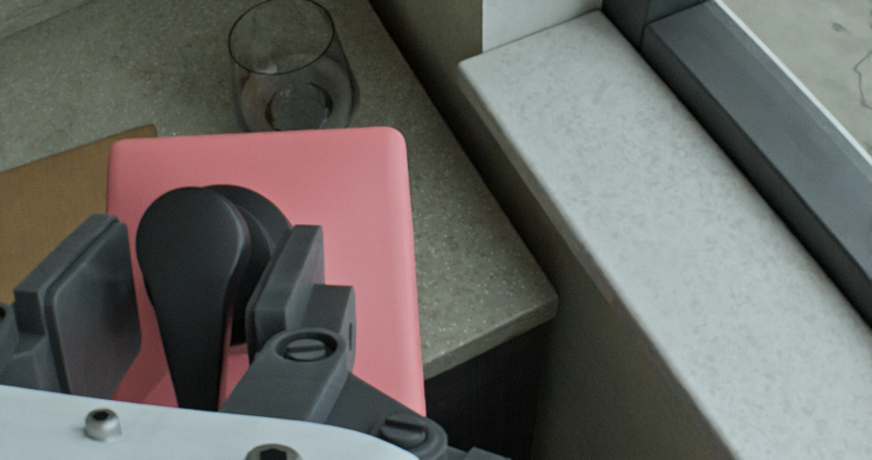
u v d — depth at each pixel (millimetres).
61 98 647
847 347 459
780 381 446
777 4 2078
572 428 764
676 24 582
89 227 152
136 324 165
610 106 567
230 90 660
